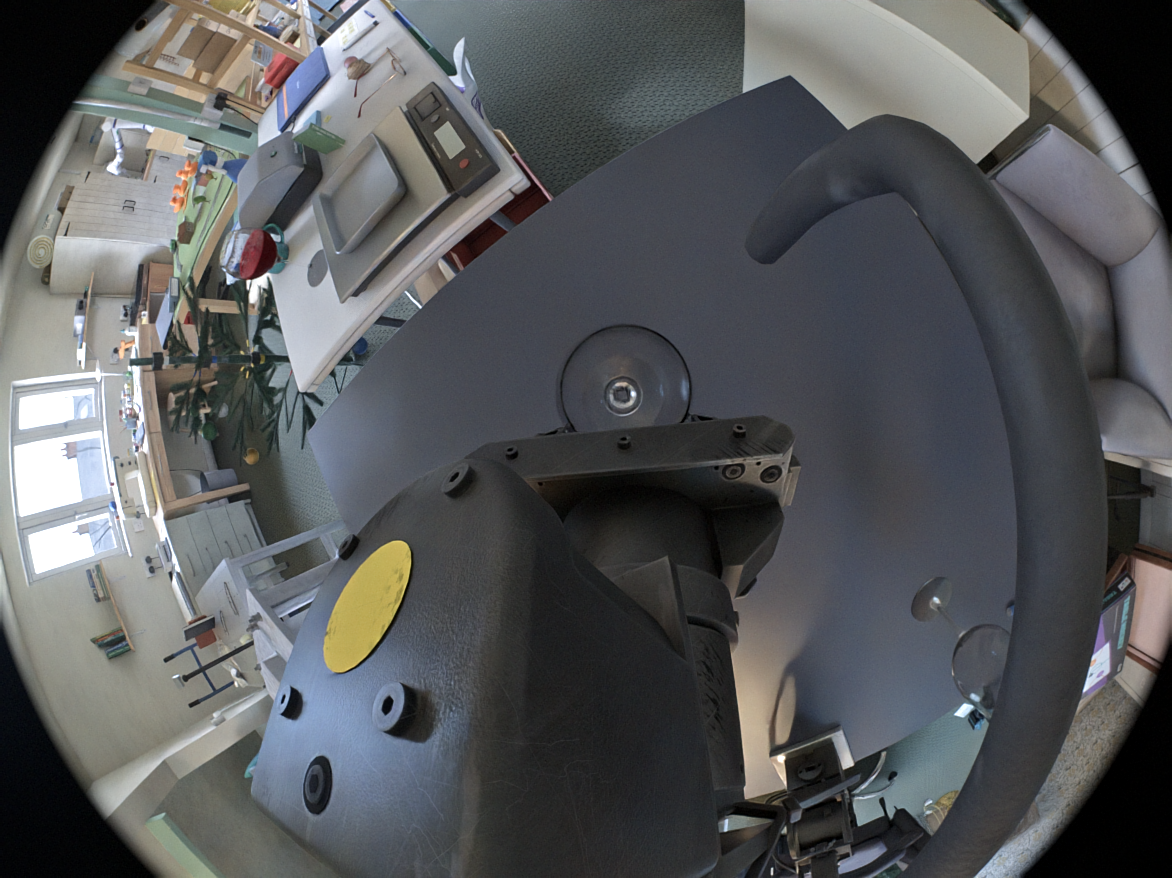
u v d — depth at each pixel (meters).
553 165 1.186
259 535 2.004
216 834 0.456
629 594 0.084
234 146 0.711
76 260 0.770
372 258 0.513
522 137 1.201
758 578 0.422
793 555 0.408
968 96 0.284
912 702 0.364
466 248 1.270
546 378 0.467
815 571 0.401
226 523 1.757
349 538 0.067
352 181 0.510
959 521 0.335
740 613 0.433
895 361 0.347
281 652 0.689
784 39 0.512
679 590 0.082
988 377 0.304
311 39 0.720
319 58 0.568
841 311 0.360
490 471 0.054
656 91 1.038
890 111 0.514
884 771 1.048
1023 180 0.341
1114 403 0.245
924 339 0.331
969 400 0.318
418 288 1.261
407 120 0.474
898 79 0.400
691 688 0.057
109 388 1.324
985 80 0.209
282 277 0.657
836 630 0.398
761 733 0.441
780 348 0.387
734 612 0.115
